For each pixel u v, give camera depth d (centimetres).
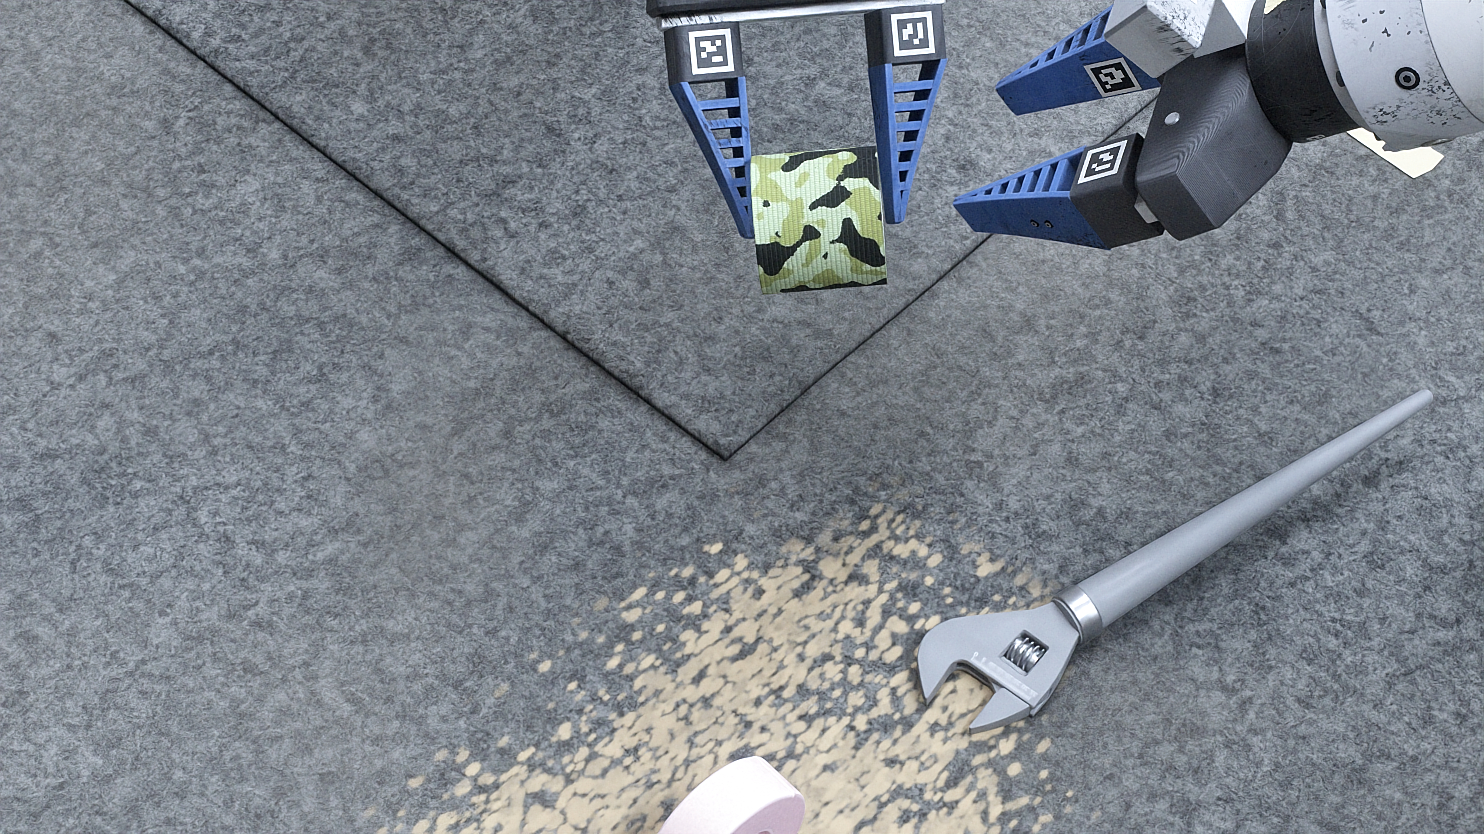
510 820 114.5
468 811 114.8
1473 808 115.5
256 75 140.4
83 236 134.3
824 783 115.8
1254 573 122.8
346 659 119.4
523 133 138.2
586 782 115.7
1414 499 125.4
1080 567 122.8
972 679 119.1
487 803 115.1
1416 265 134.2
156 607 120.9
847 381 129.3
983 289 132.9
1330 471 122.8
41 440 126.5
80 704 117.8
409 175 136.3
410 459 126.1
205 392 128.4
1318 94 92.0
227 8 143.5
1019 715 117.3
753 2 106.3
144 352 129.8
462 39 142.3
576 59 141.5
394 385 128.8
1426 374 129.9
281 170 137.1
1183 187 92.8
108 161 137.4
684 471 125.9
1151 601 121.8
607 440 126.9
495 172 136.5
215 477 125.3
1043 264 133.9
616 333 130.2
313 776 115.8
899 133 138.5
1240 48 94.4
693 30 106.1
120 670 118.9
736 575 122.4
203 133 138.6
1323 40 90.7
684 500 124.9
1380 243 135.0
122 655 119.4
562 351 130.2
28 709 117.6
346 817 114.6
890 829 114.5
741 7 107.4
